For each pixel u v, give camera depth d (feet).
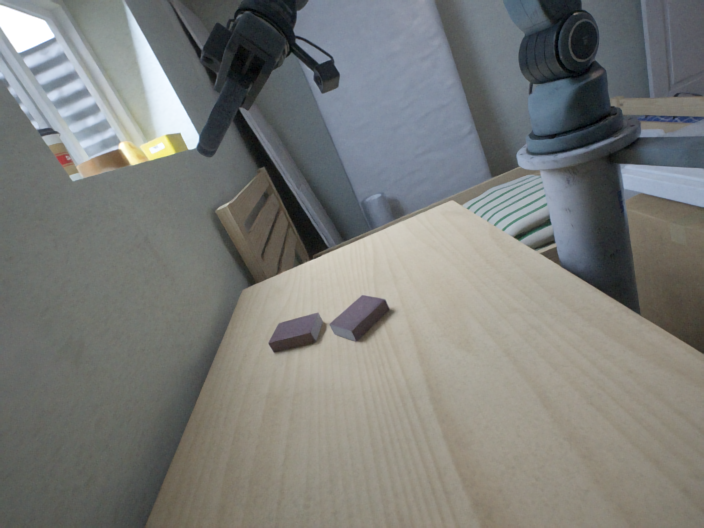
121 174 2.872
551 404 1.380
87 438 1.719
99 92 4.597
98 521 1.612
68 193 2.244
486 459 1.299
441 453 1.387
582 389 1.382
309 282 3.349
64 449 1.598
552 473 1.175
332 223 9.899
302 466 1.595
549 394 1.419
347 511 1.339
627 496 1.046
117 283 2.333
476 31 8.808
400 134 8.482
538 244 4.872
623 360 1.417
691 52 8.669
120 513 1.724
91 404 1.811
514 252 2.396
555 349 1.592
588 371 1.436
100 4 4.430
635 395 1.283
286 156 8.640
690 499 0.985
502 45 8.952
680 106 5.976
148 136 4.988
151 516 1.695
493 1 8.609
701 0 8.300
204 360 2.922
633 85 9.479
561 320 1.722
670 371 1.306
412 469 1.379
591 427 1.249
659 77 8.787
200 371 2.809
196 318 3.063
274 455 1.715
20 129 2.089
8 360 1.528
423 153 8.594
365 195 8.818
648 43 8.518
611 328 1.569
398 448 1.481
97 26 4.507
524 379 1.523
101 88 4.632
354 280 3.003
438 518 1.196
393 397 1.729
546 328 1.717
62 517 1.481
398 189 8.793
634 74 9.385
